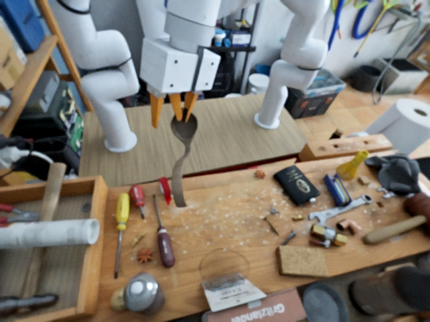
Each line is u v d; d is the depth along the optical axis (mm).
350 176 732
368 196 675
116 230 542
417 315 483
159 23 475
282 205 635
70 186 548
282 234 579
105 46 624
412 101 1129
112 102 744
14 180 668
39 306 427
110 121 768
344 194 644
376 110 2534
